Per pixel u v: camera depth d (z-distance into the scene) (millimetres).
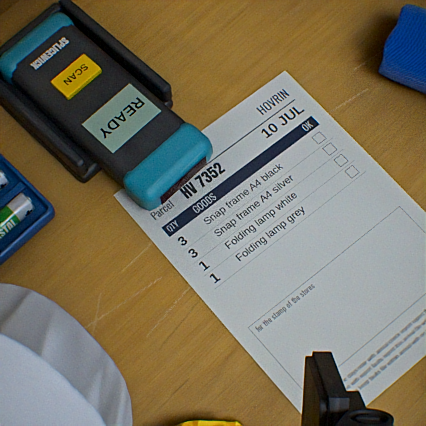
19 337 82
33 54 671
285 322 625
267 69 701
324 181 664
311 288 634
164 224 655
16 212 645
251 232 651
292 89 693
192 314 631
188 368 617
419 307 626
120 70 665
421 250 641
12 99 665
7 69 669
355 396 268
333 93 691
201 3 726
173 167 632
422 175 664
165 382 613
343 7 720
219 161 672
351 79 695
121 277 642
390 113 683
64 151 648
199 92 696
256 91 693
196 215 657
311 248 645
